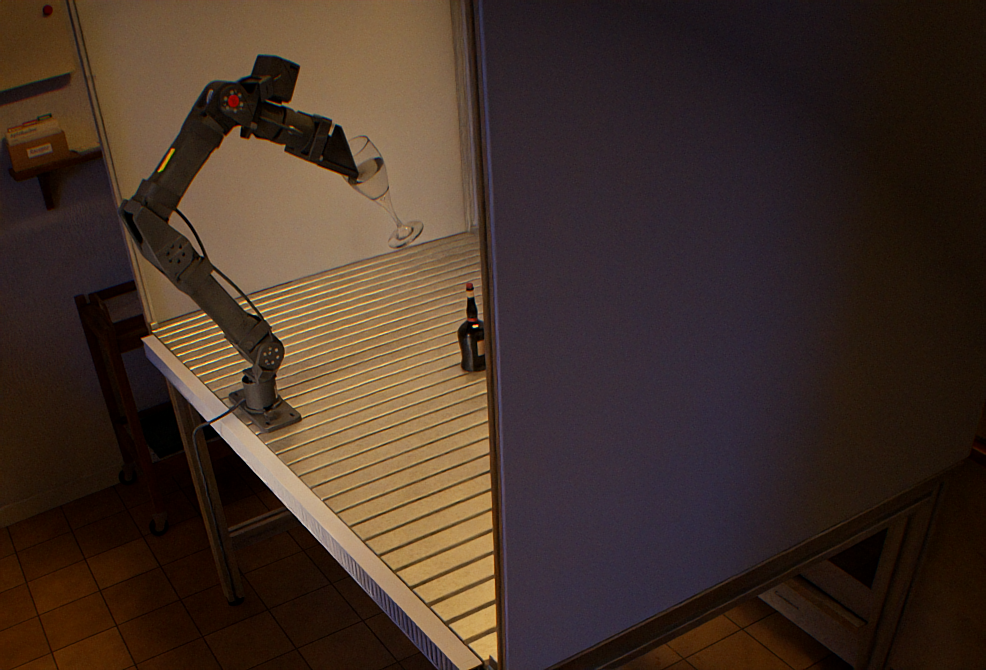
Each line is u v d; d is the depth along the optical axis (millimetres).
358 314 2003
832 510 1235
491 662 1120
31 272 2692
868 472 1228
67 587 2805
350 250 2237
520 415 869
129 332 2548
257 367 1608
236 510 3007
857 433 1161
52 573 2873
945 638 1842
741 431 1041
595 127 725
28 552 2983
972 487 1639
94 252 2748
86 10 1643
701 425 1001
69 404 2999
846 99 828
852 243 951
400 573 1286
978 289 1119
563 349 848
